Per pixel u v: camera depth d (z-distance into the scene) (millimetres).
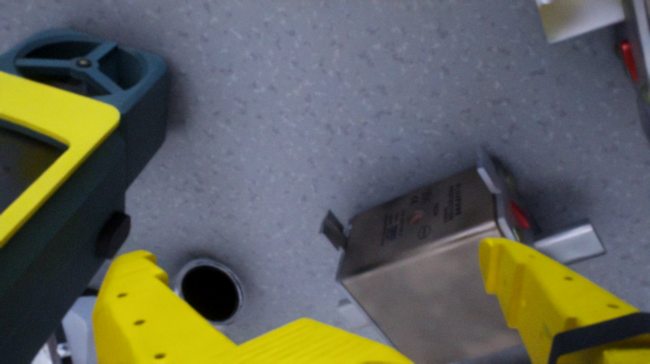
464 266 144
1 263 91
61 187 105
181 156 177
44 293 103
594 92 142
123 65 159
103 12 153
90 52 157
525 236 147
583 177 156
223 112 165
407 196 167
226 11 147
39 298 102
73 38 154
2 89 121
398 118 156
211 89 161
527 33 136
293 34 147
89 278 123
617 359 74
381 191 171
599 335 77
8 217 95
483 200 144
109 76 162
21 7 157
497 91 146
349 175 170
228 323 187
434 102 151
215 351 74
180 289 185
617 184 156
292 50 150
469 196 149
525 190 162
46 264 101
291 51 150
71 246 109
